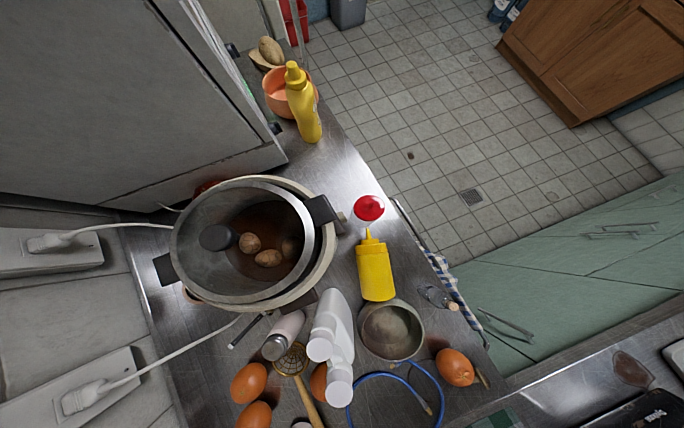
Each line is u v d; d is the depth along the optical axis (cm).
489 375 34.2
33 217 26.0
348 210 40.7
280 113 42.3
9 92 14.9
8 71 13.8
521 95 144.8
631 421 30.1
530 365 38.9
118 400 24.5
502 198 128.8
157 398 28.1
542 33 125.7
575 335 41.4
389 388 34.0
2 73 13.8
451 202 128.7
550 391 33.6
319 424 31.4
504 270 82.8
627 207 97.0
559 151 135.1
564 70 125.3
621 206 101.4
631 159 133.2
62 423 18.4
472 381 29.9
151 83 17.9
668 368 34.1
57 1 11.9
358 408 33.5
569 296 53.1
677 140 119.0
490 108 142.9
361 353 35.2
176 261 21.9
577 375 34.0
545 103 143.1
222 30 49.0
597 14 104.1
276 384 34.4
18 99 15.5
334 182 42.0
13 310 20.9
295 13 53.6
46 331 22.2
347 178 42.2
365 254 32.8
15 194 25.6
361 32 159.1
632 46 99.6
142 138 22.9
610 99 114.5
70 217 29.7
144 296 32.6
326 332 20.2
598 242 75.0
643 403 31.4
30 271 22.1
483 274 86.9
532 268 75.4
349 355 23.9
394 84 148.4
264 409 31.5
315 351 18.7
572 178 131.0
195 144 26.9
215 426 32.2
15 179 21.8
